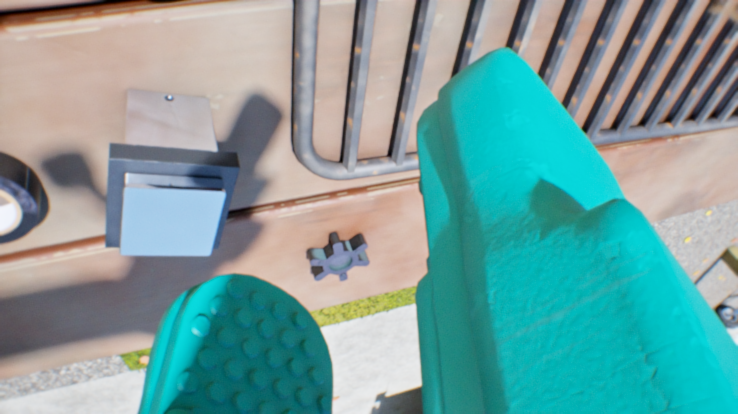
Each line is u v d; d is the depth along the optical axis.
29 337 0.333
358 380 2.580
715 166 0.503
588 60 0.309
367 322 2.117
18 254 0.283
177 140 0.214
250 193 0.307
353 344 2.232
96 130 0.237
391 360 2.522
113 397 1.896
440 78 0.290
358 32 0.240
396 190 0.354
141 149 0.193
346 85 0.272
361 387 2.671
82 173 0.252
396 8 0.246
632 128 0.383
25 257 0.283
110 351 0.380
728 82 0.374
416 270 0.444
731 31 0.332
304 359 0.077
